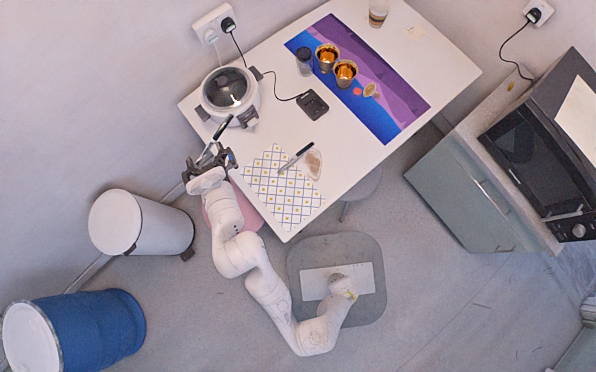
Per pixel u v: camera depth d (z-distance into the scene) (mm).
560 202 755
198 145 1524
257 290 580
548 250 887
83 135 880
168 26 807
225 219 587
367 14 1199
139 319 1602
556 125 650
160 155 1339
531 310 1639
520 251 1107
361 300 1391
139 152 1201
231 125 1041
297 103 1092
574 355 1479
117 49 735
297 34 1174
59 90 677
